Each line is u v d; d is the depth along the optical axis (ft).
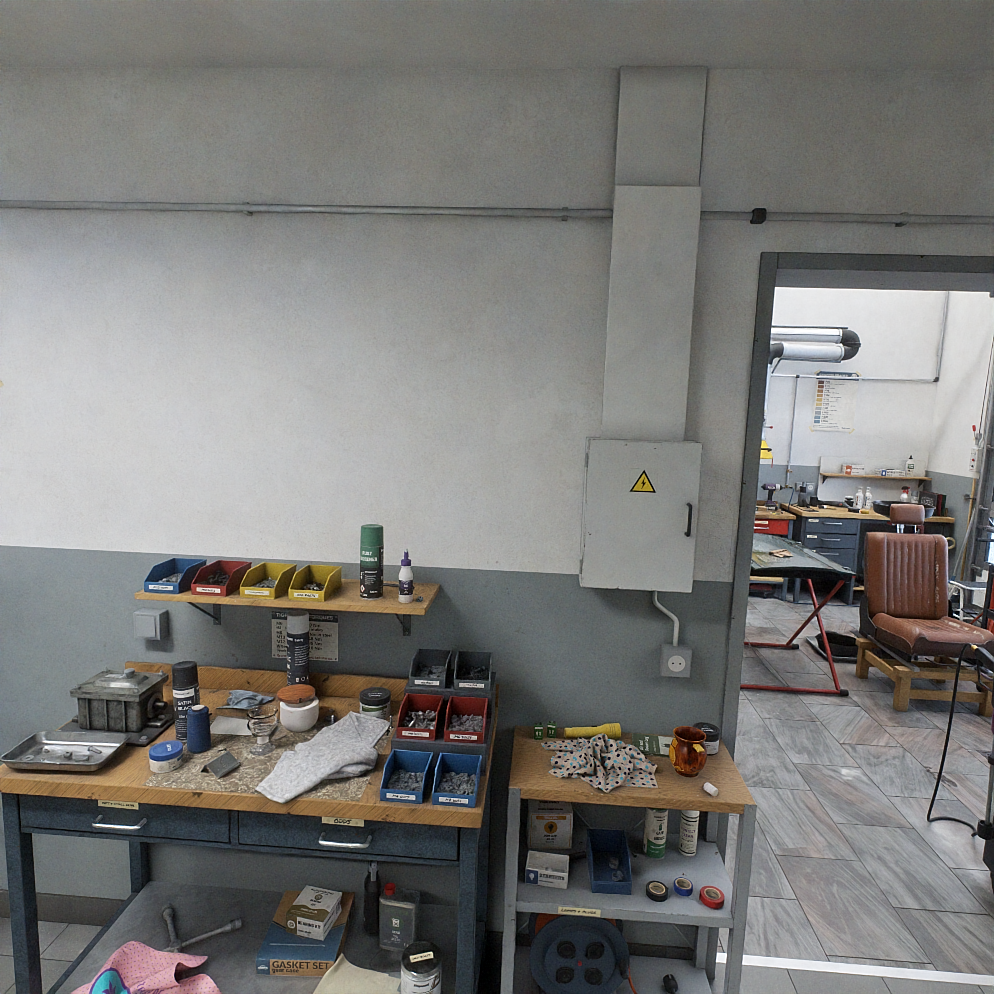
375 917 6.459
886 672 13.900
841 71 5.662
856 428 21.834
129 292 6.329
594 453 5.848
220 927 6.388
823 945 7.333
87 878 7.210
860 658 14.912
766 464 22.184
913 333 21.326
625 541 5.933
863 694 14.081
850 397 21.697
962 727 12.710
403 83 5.914
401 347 6.224
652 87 5.719
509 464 6.301
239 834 5.095
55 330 6.428
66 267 6.339
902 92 5.652
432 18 5.122
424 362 6.228
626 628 6.435
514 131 5.904
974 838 9.317
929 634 13.139
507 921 5.668
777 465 22.164
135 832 5.152
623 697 6.529
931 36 5.127
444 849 4.993
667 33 5.213
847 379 21.631
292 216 6.133
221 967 6.019
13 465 6.640
